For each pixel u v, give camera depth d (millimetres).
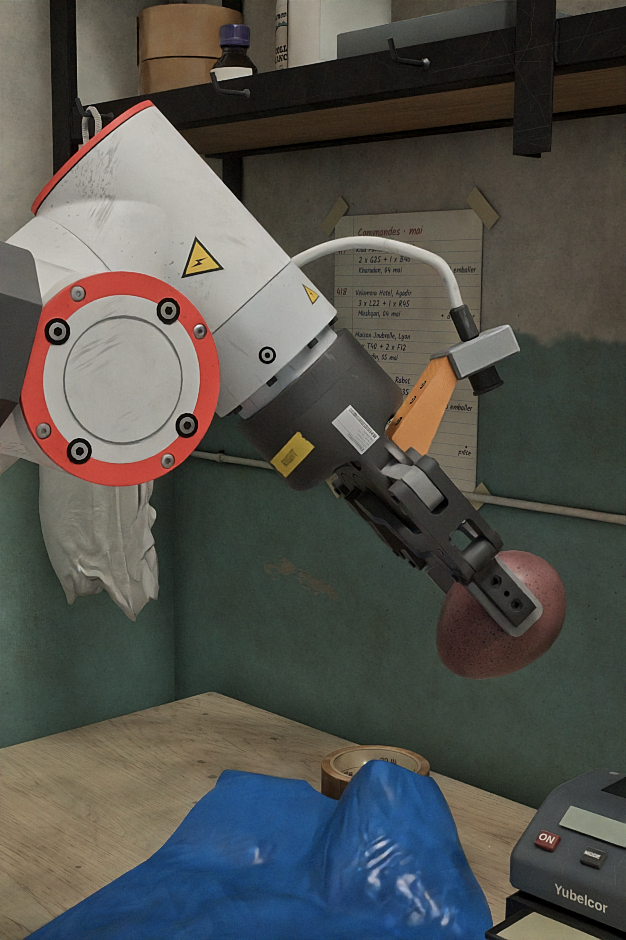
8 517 1362
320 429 597
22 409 442
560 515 1107
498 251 1129
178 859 1034
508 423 1139
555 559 1115
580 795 884
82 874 1013
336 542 1317
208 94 1063
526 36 822
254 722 1375
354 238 656
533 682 1146
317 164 1285
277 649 1402
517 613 609
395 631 1267
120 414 461
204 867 1021
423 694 1247
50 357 444
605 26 782
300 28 1053
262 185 1349
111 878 1007
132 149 575
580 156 1058
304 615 1364
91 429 456
